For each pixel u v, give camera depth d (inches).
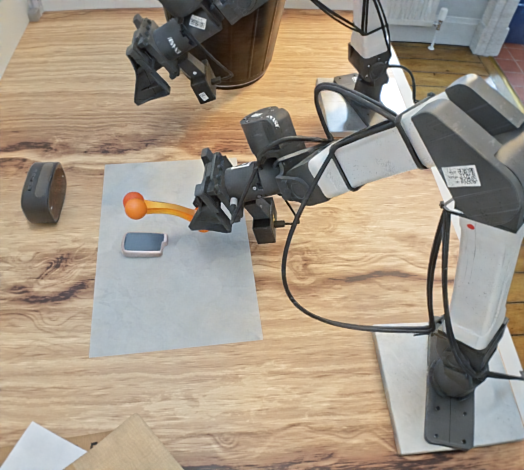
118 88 42.46
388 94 42.79
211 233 33.16
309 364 27.75
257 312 29.60
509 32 118.55
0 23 42.23
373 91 39.42
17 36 46.28
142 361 27.36
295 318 29.50
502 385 26.76
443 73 109.91
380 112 17.57
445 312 18.79
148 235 32.04
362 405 26.45
